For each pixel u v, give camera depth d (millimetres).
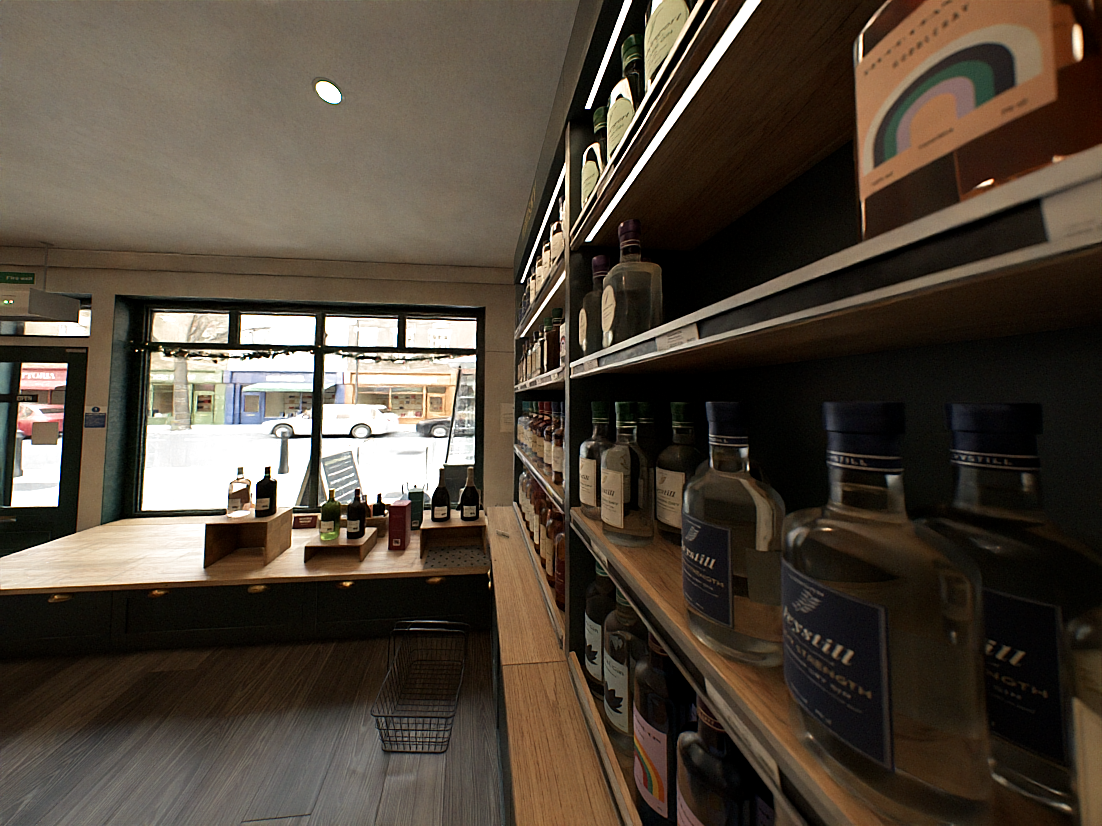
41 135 1161
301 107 1045
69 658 1425
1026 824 159
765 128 377
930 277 130
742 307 230
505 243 1937
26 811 895
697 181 468
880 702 161
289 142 1187
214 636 1457
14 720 1149
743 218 552
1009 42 119
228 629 1463
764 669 251
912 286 135
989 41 123
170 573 1502
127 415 2229
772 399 493
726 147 406
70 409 2096
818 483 426
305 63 909
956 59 132
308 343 2294
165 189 1456
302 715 1172
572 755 467
